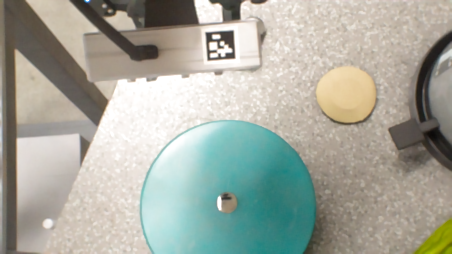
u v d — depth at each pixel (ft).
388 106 2.317
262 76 2.358
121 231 2.252
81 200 2.281
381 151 2.282
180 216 2.015
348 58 2.362
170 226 2.010
